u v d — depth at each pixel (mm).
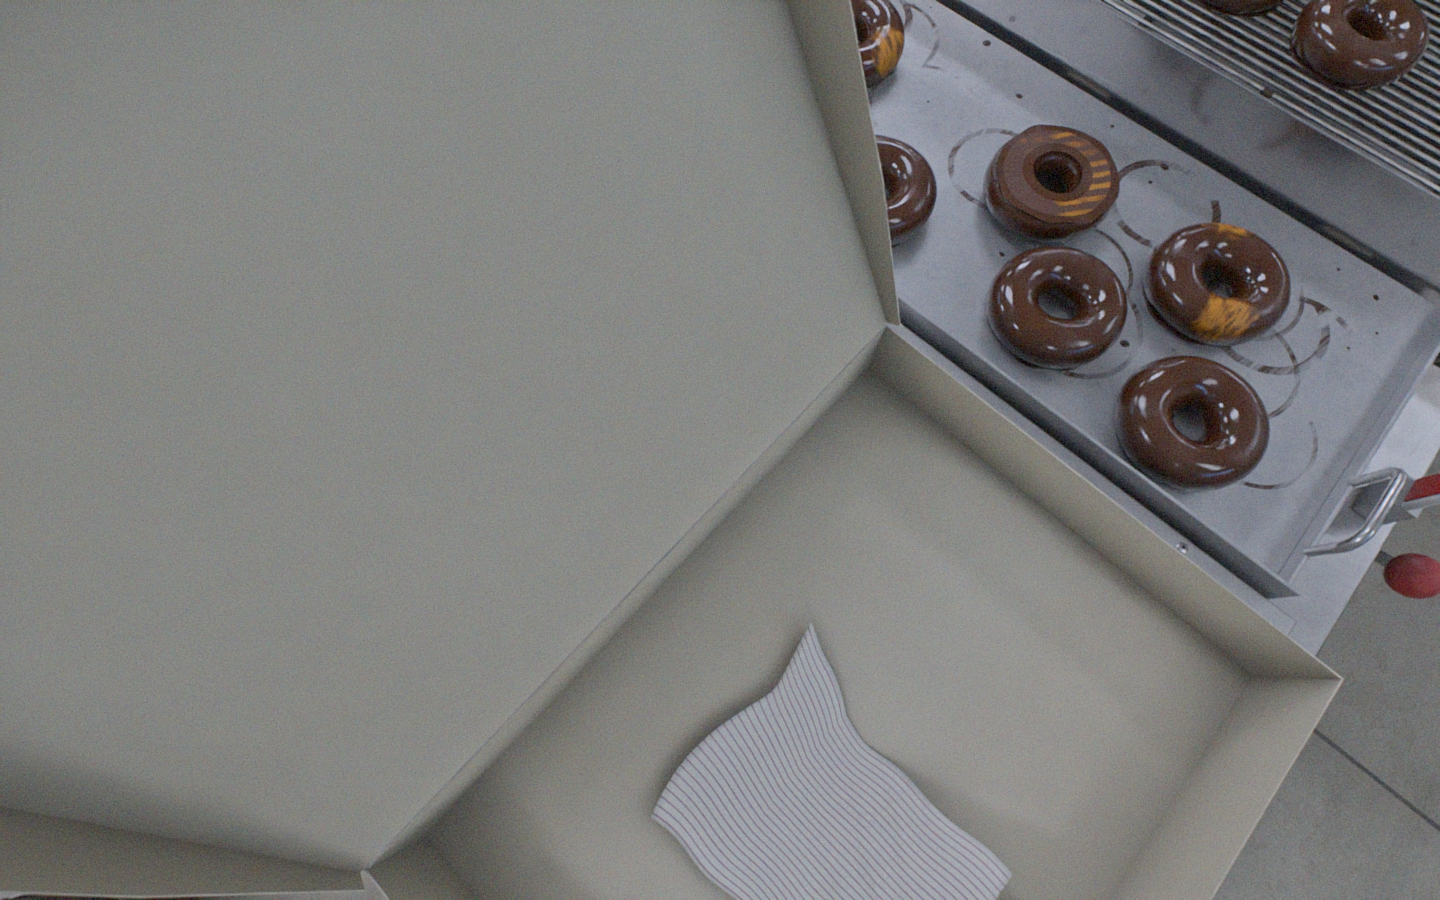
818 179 332
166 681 232
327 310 219
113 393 193
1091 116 525
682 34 259
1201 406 429
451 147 223
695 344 323
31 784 219
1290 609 421
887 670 408
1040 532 435
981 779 388
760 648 413
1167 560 382
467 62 217
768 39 284
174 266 191
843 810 381
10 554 192
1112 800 384
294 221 204
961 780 388
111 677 221
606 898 370
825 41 283
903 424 460
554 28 229
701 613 420
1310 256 482
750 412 367
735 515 440
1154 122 520
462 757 332
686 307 311
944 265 482
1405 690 1212
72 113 167
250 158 192
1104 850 376
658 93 262
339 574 256
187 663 234
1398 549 1294
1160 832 374
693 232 297
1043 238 471
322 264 213
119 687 224
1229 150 497
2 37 156
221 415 212
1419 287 475
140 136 176
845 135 317
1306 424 440
